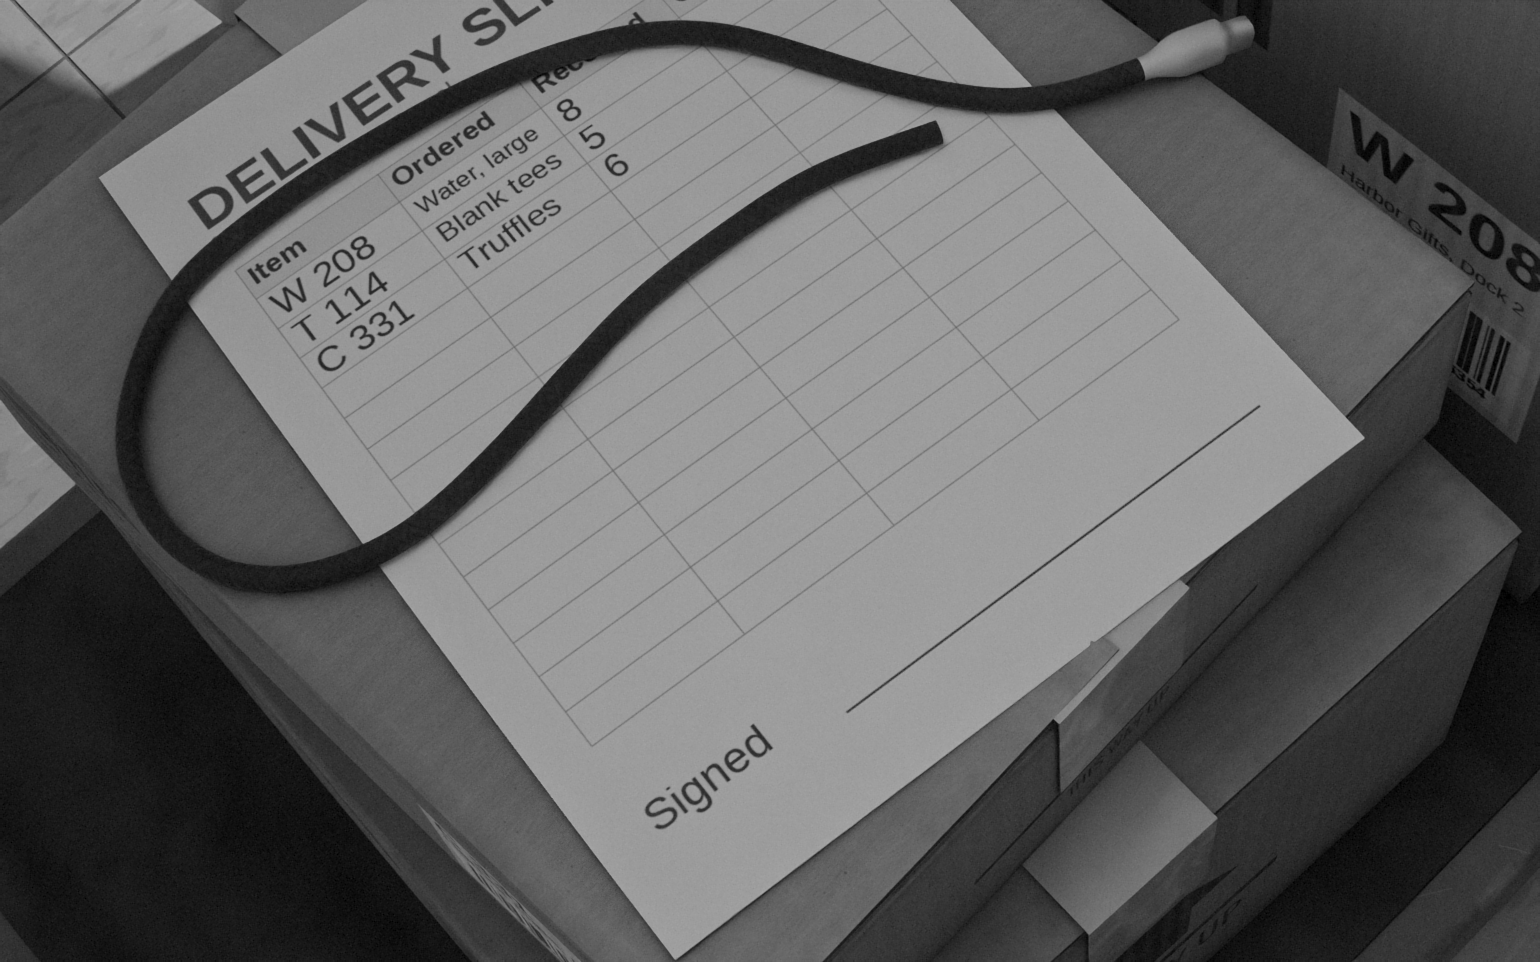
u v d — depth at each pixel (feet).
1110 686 2.134
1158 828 2.340
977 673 2.097
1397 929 2.908
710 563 2.129
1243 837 2.509
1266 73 2.587
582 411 2.180
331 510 2.150
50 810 2.919
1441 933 2.908
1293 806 2.581
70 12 4.005
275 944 2.866
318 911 2.881
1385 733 2.661
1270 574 2.342
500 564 2.126
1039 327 2.217
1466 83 2.337
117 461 2.149
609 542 2.135
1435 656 2.567
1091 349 2.209
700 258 2.216
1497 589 2.564
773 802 2.053
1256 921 2.899
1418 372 2.290
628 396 2.186
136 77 3.957
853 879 2.034
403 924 2.878
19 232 2.251
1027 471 2.165
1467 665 2.739
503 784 2.061
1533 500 2.830
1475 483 2.904
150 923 2.871
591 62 2.314
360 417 2.176
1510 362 2.651
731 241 2.227
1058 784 2.225
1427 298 2.241
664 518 2.144
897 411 2.184
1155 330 2.217
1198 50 2.294
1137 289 2.232
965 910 2.257
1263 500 2.159
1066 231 2.253
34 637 3.000
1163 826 2.341
